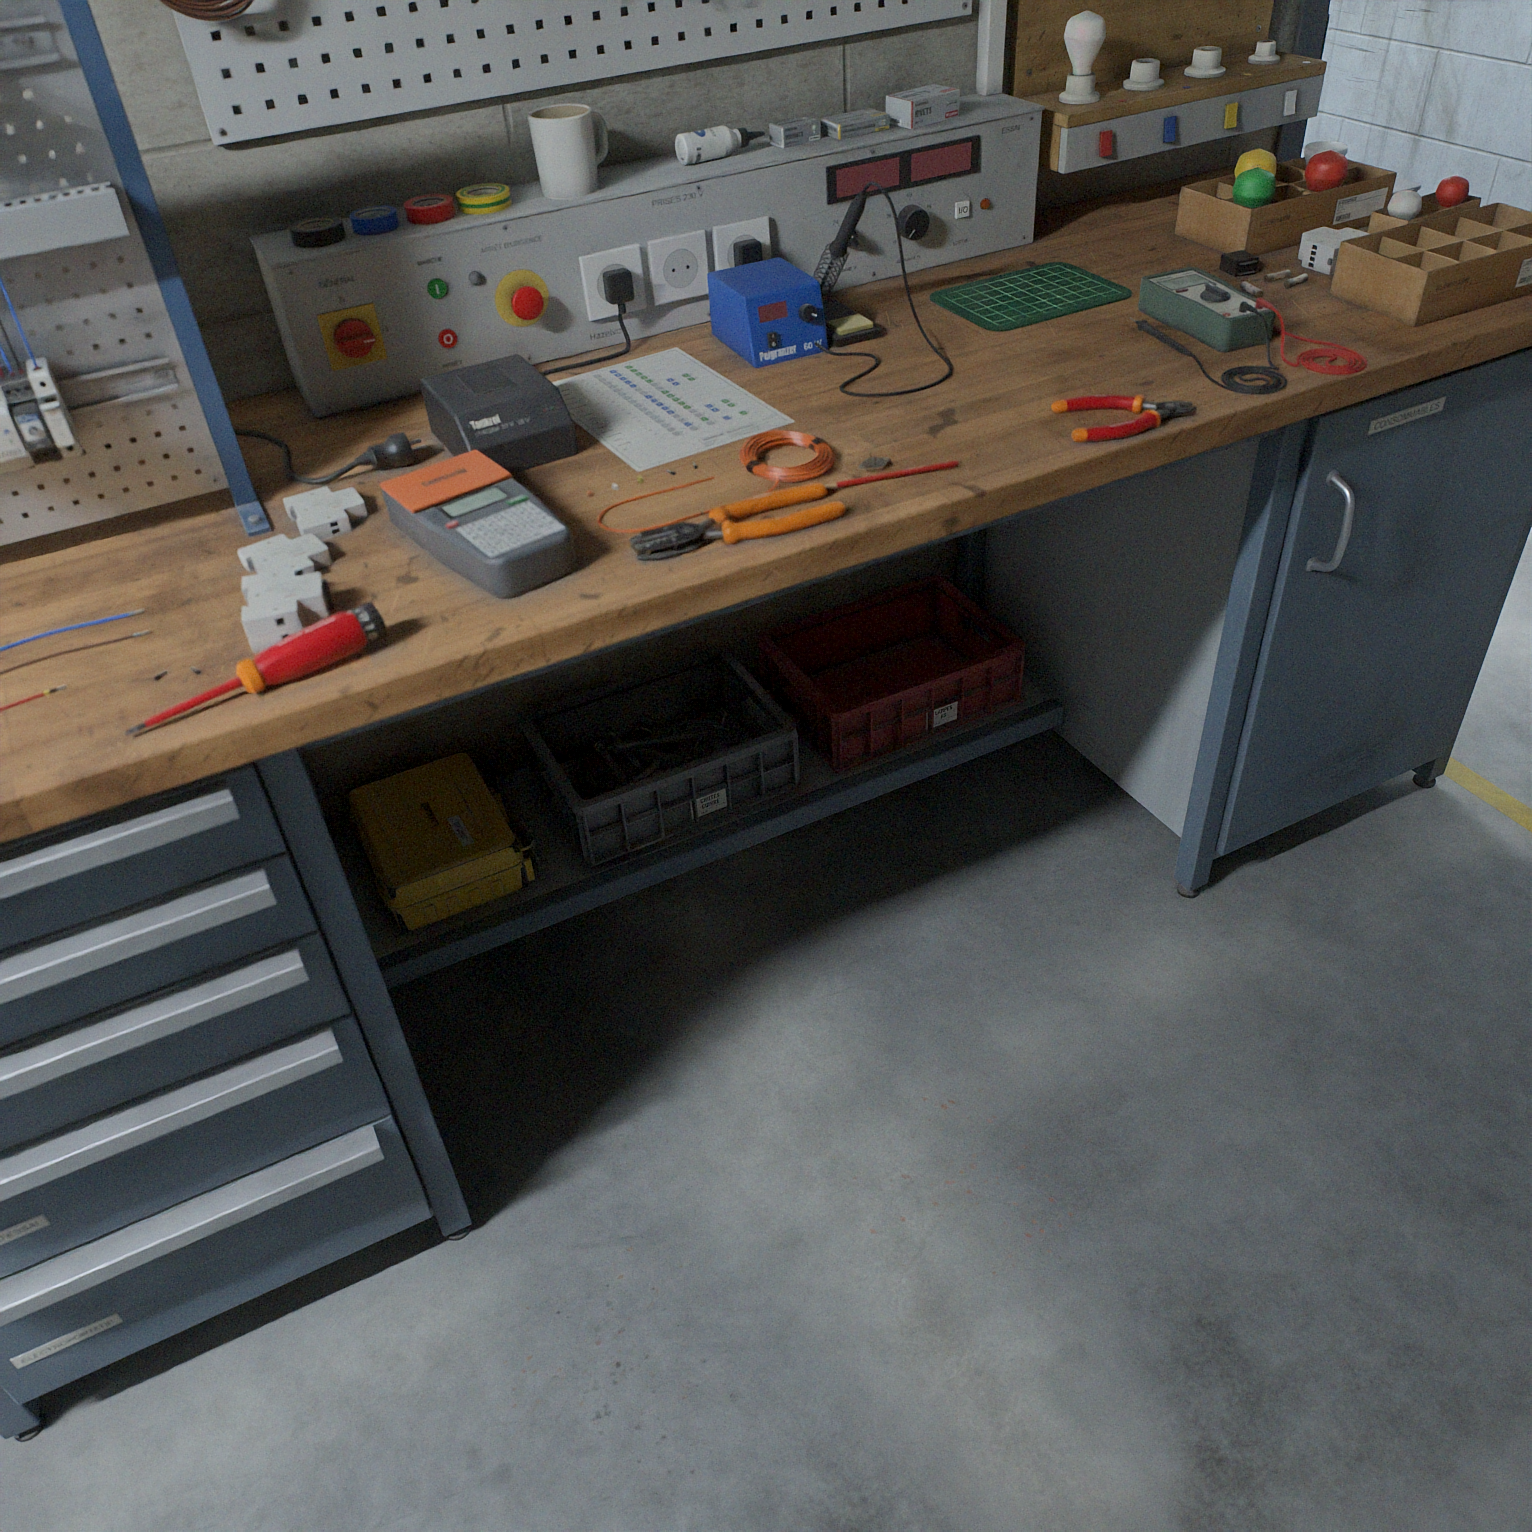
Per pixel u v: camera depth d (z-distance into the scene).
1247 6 2.054
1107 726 2.227
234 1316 1.666
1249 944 2.049
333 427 1.604
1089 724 2.275
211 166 1.537
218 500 1.467
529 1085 1.920
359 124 1.584
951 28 1.866
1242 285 1.773
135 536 1.412
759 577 1.299
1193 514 1.857
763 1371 1.570
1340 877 2.150
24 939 1.172
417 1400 1.568
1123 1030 1.933
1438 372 1.615
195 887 1.226
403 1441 1.531
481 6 1.563
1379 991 1.961
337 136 1.580
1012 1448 1.484
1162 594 1.978
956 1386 1.542
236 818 1.166
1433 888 2.118
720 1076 1.912
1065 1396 1.525
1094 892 2.157
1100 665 2.186
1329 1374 1.527
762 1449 1.499
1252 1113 1.809
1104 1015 1.957
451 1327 1.637
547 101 1.669
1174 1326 1.582
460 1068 1.953
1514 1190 1.695
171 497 1.402
